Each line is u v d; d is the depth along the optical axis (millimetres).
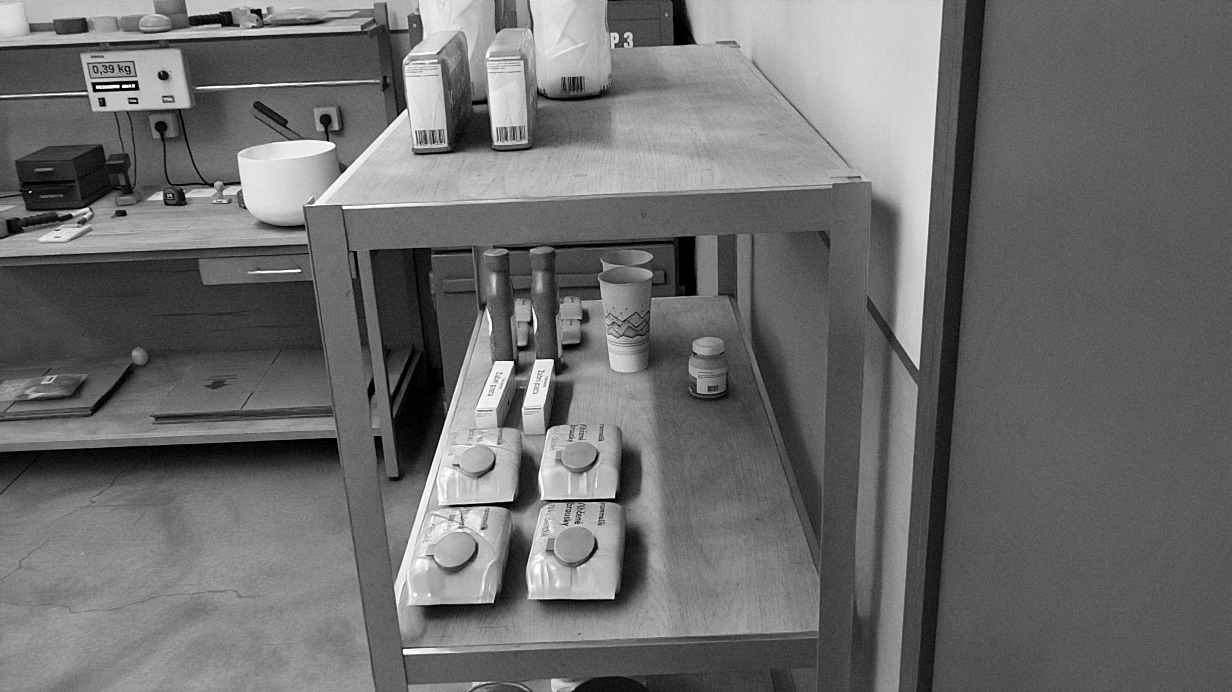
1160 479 532
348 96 4080
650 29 3368
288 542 3432
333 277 1000
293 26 3717
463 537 1259
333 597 3144
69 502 3728
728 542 1330
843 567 1120
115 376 4084
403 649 1164
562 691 1690
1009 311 729
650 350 1911
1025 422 709
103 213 3784
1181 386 508
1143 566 554
